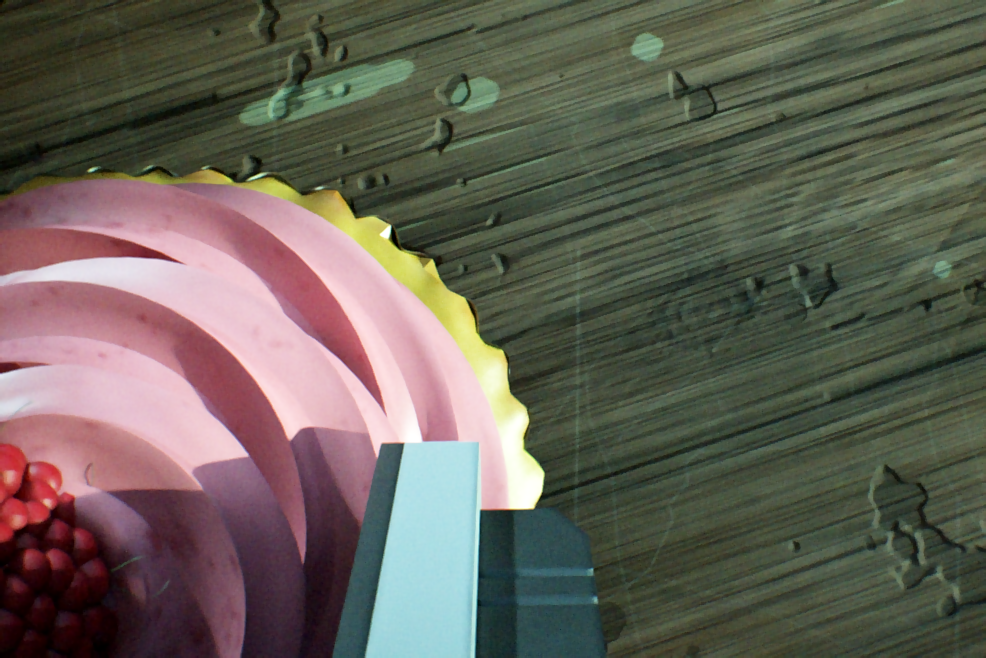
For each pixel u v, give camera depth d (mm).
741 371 163
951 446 164
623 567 161
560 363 162
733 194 165
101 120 161
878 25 168
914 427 164
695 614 161
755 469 163
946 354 165
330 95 163
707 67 166
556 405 162
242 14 163
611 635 160
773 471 163
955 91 168
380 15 164
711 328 164
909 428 164
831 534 163
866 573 162
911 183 166
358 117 163
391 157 163
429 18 165
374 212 162
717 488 162
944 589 163
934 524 163
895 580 163
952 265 166
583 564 95
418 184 163
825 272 165
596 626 87
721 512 162
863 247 165
